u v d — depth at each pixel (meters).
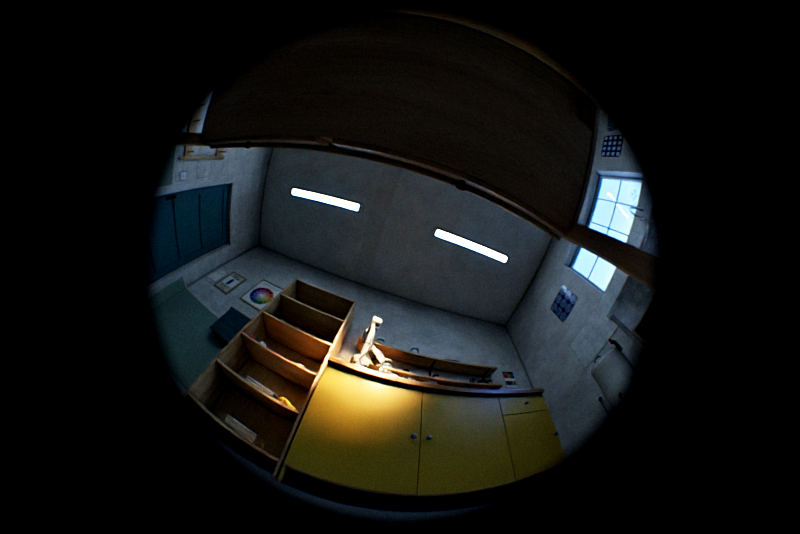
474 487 0.446
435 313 3.023
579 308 1.613
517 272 2.813
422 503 0.390
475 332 2.826
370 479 0.465
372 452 0.616
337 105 0.429
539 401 1.066
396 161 0.609
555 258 2.351
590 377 1.042
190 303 1.232
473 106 0.403
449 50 0.315
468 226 2.631
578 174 0.421
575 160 0.404
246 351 1.188
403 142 0.473
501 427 0.849
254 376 1.102
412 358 1.911
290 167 2.464
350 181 2.525
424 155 0.484
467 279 2.936
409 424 0.833
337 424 0.714
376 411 0.868
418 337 2.403
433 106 0.419
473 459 0.627
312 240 2.911
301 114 0.438
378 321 1.474
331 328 1.822
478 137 0.443
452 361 1.908
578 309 1.626
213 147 0.568
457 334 2.672
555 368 1.625
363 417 0.807
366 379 1.064
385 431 0.757
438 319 2.895
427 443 0.726
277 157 2.393
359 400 0.906
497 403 1.056
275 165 2.449
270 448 0.638
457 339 2.565
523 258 2.715
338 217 2.739
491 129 0.426
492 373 1.967
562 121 0.356
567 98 0.374
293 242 2.953
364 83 0.394
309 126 0.458
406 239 2.786
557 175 0.443
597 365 0.823
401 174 2.444
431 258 2.860
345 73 0.376
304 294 2.133
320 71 0.366
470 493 0.438
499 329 3.075
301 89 0.395
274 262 2.769
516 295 2.971
